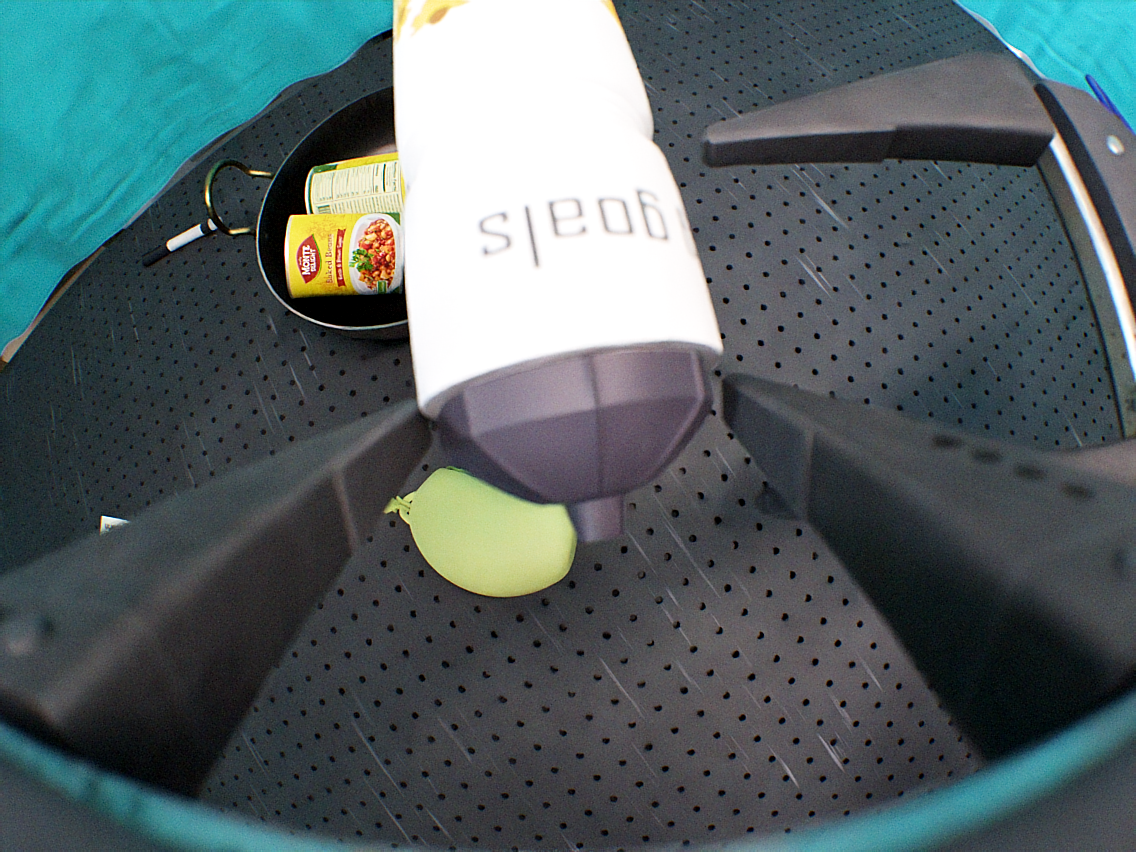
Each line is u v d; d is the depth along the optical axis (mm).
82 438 495
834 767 368
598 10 103
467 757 394
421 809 384
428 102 97
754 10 582
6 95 292
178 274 535
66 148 414
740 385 101
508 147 87
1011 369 438
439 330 90
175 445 481
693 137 522
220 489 61
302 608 57
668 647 407
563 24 94
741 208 497
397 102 110
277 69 566
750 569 428
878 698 379
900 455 52
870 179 499
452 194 90
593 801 378
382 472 86
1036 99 89
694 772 379
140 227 566
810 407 77
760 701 390
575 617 418
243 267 526
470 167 89
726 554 422
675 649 406
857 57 549
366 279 434
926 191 492
